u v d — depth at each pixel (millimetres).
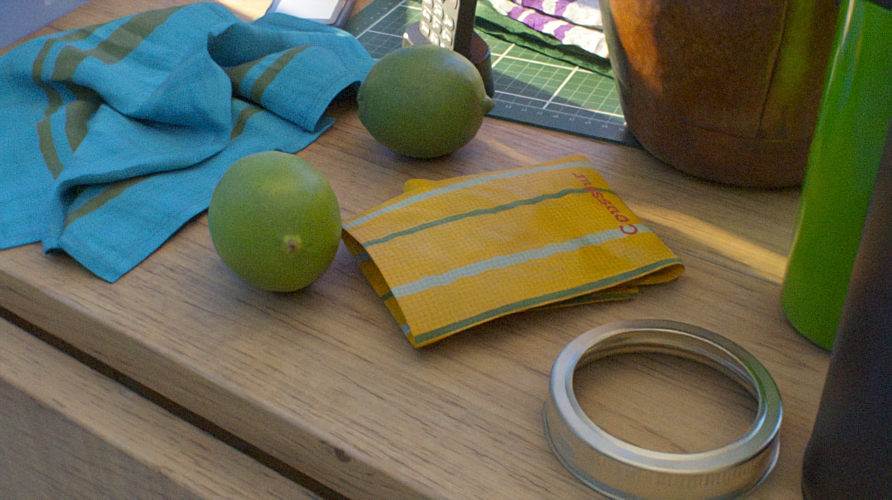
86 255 522
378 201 577
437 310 470
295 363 468
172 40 721
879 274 336
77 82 646
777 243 546
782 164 561
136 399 494
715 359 461
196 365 467
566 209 527
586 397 451
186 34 727
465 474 415
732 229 556
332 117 655
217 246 489
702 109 547
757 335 485
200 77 613
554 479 413
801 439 432
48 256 534
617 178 598
